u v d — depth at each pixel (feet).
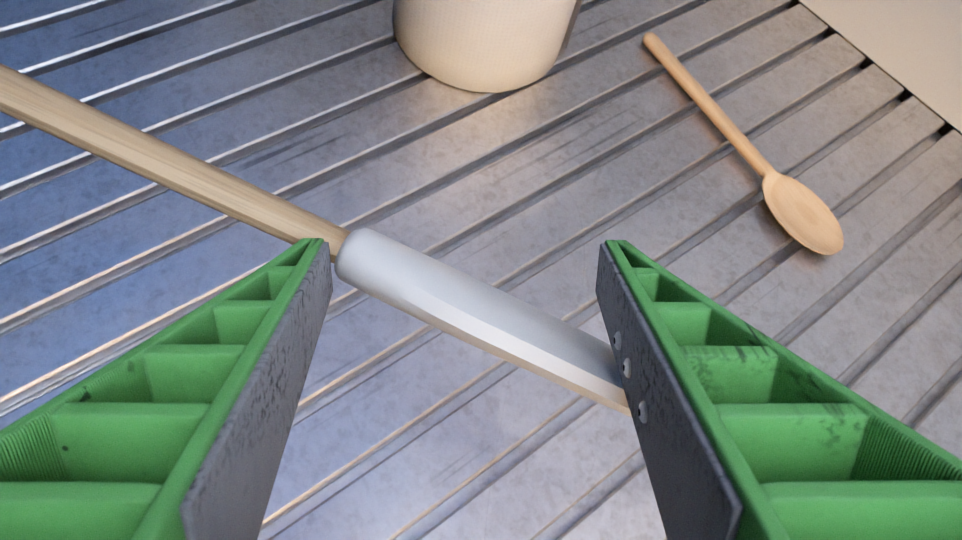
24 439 0.257
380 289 0.425
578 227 1.699
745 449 0.278
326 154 1.692
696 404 0.277
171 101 1.701
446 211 1.663
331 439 1.350
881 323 1.695
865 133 2.034
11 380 1.312
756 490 0.229
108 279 1.474
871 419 0.272
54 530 0.228
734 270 1.706
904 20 2.080
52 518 0.226
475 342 0.403
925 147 2.105
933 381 1.634
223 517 0.256
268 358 0.314
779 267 1.733
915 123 2.093
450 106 1.834
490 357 1.488
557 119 1.884
